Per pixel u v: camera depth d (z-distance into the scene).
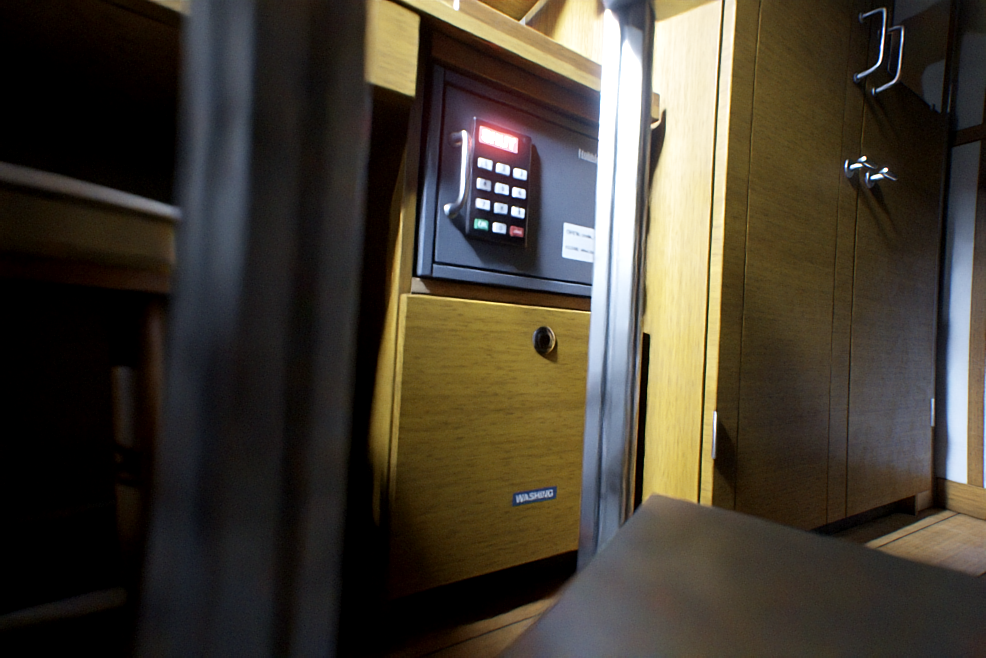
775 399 0.707
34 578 0.636
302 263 0.139
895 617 0.216
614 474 0.409
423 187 0.530
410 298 0.505
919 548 0.892
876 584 0.244
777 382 0.710
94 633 0.531
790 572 0.248
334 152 0.139
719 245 0.631
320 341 0.138
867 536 0.925
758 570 0.248
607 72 0.431
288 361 0.136
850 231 0.838
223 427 0.116
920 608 0.226
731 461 0.645
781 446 0.718
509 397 0.577
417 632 0.545
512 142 0.581
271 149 0.123
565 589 0.217
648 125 0.436
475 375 0.551
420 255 0.526
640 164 0.418
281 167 0.125
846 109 0.818
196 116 0.133
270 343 0.124
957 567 0.828
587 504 0.422
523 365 0.588
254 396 0.121
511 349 0.578
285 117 0.126
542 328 0.601
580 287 0.654
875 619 0.213
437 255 0.536
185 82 0.138
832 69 0.787
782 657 0.181
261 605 0.126
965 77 1.162
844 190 0.822
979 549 0.916
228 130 0.121
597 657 0.172
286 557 0.137
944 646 0.199
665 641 0.184
